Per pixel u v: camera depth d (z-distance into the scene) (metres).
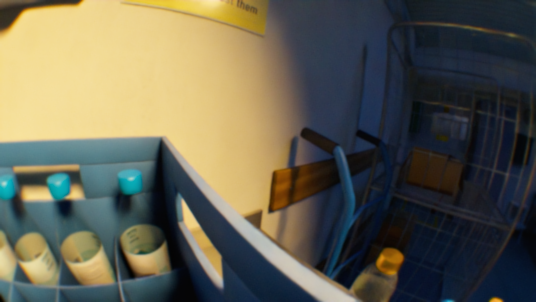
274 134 0.464
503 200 1.179
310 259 0.810
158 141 0.225
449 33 1.576
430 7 1.288
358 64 0.720
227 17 0.307
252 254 0.067
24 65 0.073
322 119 0.598
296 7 0.422
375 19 0.808
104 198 0.175
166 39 0.247
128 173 0.166
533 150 0.899
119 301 0.114
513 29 0.642
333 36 0.558
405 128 2.088
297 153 0.543
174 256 0.263
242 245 0.072
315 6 0.470
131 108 0.235
